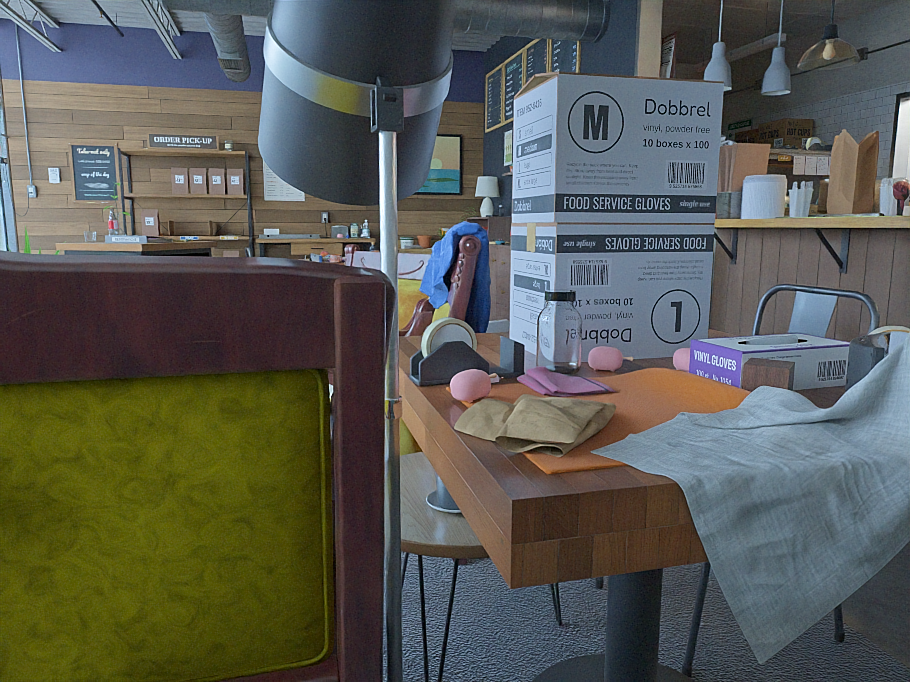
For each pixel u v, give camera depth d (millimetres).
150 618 698
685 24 6610
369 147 1016
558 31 4723
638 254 1318
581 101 1241
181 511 674
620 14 4576
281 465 690
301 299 627
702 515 710
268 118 1049
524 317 1447
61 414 618
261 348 631
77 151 6701
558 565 679
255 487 688
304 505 717
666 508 700
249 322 621
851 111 6431
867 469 756
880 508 759
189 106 6899
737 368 1060
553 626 1715
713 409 942
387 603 1045
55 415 617
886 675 1530
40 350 583
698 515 708
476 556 1311
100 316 587
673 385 1054
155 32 6719
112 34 6628
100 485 645
